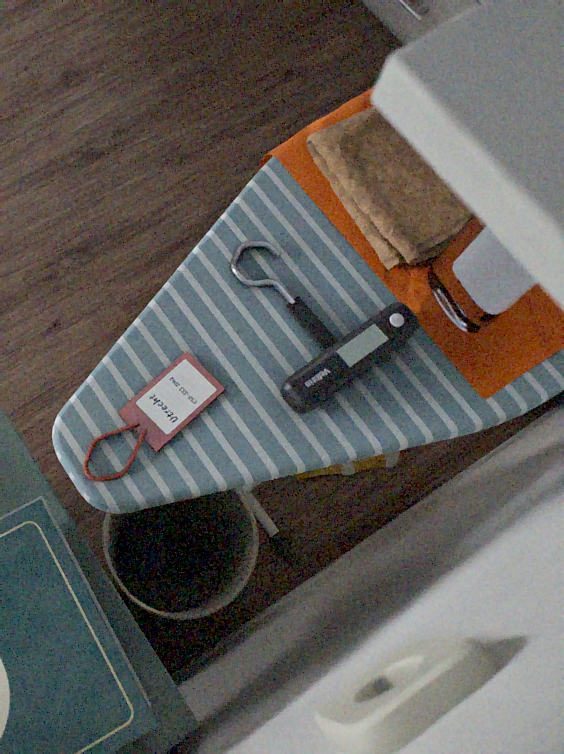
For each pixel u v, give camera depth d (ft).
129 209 5.468
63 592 1.776
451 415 1.987
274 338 2.059
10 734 1.676
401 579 2.437
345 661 1.804
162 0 6.109
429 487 4.803
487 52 0.721
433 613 1.684
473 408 1.994
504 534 2.027
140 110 5.754
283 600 4.433
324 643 2.232
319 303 2.093
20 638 1.742
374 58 5.919
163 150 5.635
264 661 2.684
